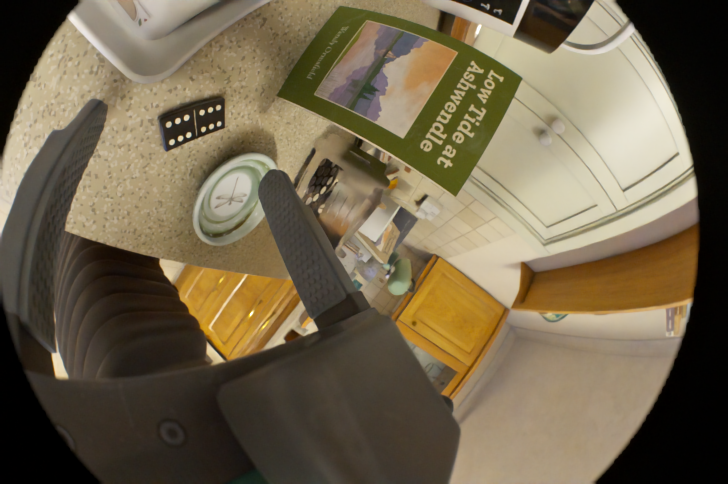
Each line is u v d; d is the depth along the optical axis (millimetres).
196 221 137
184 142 104
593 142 223
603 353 449
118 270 233
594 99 157
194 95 94
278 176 127
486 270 1096
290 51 129
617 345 358
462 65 103
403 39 112
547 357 922
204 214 156
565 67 169
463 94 108
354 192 245
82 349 108
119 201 84
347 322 64
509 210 616
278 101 160
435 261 1427
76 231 56
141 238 114
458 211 848
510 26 85
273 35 106
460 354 1219
